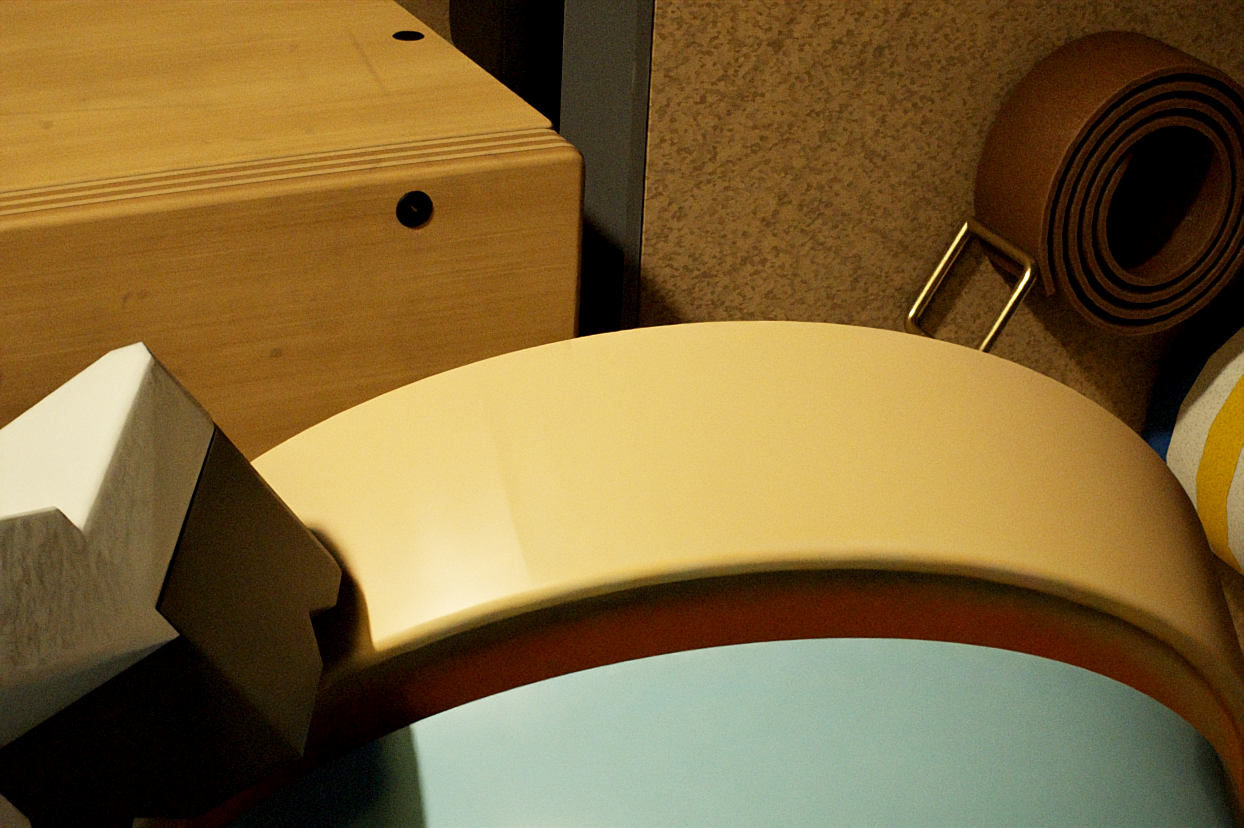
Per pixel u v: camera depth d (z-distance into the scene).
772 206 0.616
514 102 0.493
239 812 0.114
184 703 0.092
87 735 0.093
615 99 0.592
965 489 0.109
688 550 0.103
